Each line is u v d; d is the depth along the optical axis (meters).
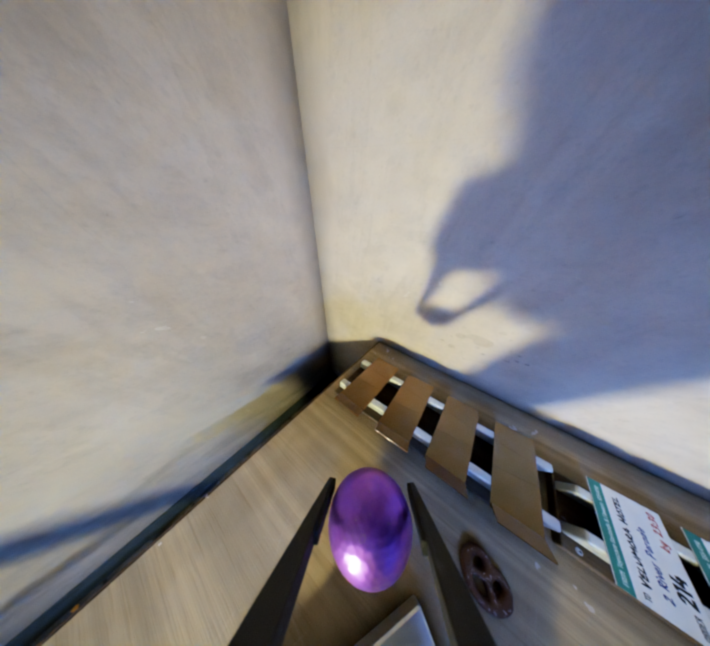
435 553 0.060
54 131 0.108
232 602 0.138
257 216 0.220
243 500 0.184
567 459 0.238
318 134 0.195
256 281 0.273
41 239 0.125
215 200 0.182
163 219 0.163
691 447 0.187
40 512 0.237
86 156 0.120
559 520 0.182
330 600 0.142
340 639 0.129
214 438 0.450
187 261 0.194
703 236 0.107
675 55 0.082
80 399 0.196
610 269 0.137
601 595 0.153
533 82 0.106
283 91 0.172
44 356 0.158
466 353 0.284
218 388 0.351
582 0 0.086
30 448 0.189
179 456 0.387
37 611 0.344
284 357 0.470
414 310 0.287
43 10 0.090
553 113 0.109
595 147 0.108
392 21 0.120
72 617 0.130
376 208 0.212
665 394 0.169
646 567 0.146
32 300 0.137
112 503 0.323
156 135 0.135
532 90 0.108
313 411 0.267
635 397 0.186
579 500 0.189
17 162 0.106
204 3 0.119
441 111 0.134
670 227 0.111
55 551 0.292
